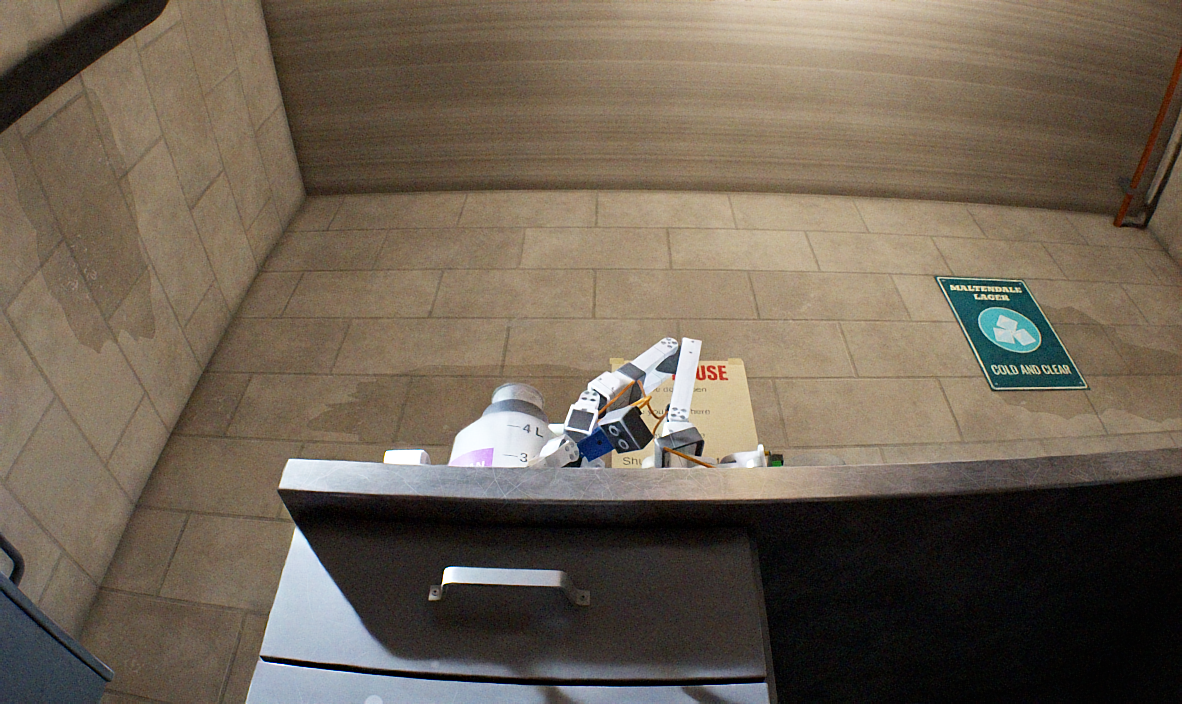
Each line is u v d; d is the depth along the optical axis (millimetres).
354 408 1507
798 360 1626
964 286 1844
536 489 612
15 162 921
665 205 2127
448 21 1824
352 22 1813
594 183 2180
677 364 883
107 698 972
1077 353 1643
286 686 499
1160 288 1868
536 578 546
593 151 2105
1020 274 1898
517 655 531
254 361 1615
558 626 551
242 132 1737
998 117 1976
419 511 617
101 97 1137
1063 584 748
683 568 592
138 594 1134
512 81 1950
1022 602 773
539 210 2104
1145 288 1865
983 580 723
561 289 1819
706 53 1890
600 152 2107
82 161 1102
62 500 1054
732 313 1751
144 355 1340
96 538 1144
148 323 1354
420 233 2017
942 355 1639
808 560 674
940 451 1416
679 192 2186
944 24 1791
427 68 1917
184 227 1487
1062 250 2002
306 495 606
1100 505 630
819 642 814
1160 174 2038
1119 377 1574
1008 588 742
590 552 604
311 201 2170
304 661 518
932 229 2061
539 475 624
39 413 1007
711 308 1765
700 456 784
